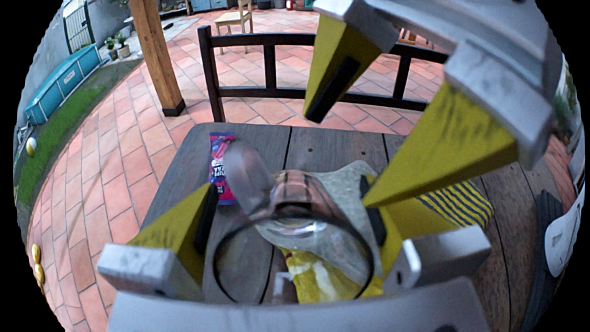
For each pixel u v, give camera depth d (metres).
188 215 0.079
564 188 1.313
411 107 0.940
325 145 0.537
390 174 0.063
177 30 3.786
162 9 4.783
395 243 0.068
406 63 0.816
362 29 0.080
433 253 0.055
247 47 2.843
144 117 1.935
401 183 0.060
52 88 2.167
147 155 1.618
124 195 1.371
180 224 0.074
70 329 0.629
